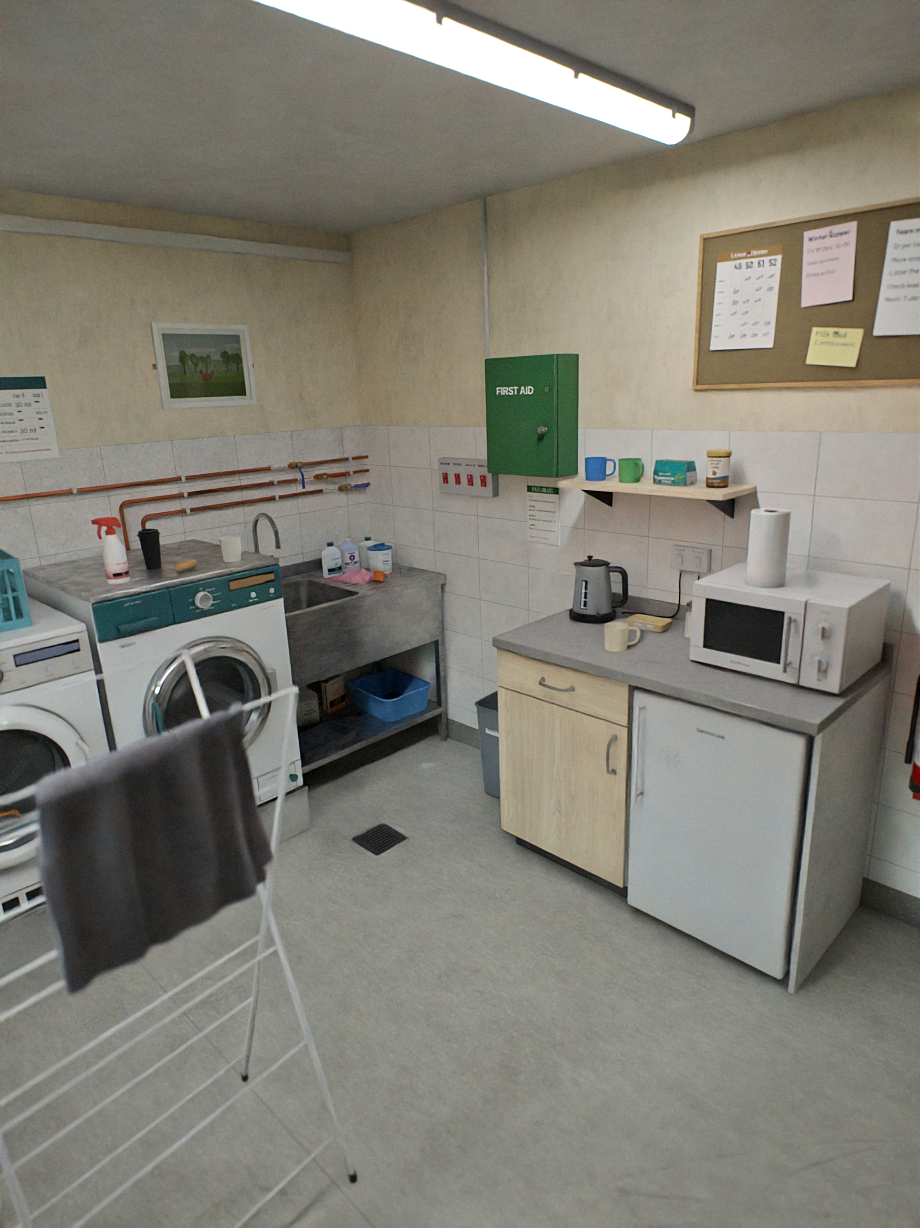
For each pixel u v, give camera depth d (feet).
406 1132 6.313
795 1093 6.522
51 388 9.600
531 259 9.899
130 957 4.157
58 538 9.971
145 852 4.139
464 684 12.754
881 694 7.871
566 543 10.570
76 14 4.913
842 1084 6.588
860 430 7.649
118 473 10.361
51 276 9.380
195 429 11.013
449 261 10.869
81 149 7.580
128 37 5.255
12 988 8.024
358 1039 7.231
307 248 11.577
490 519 11.470
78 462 9.978
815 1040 7.030
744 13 5.252
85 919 3.945
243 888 4.663
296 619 10.460
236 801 4.572
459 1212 5.688
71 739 8.002
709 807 7.658
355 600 11.131
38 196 9.134
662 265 8.689
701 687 7.467
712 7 5.148
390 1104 6.564
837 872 7.893
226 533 11.648
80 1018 7.602
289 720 4.904
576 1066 6.859
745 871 7.536
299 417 12.186
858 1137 6.128
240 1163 6.111
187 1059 7.086
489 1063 6.923
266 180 8.951
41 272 9.297
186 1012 7.625
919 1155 5.970
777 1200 5.686
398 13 4.688
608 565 9.486
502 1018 7.407
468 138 7.702
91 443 10.050
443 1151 6.144
